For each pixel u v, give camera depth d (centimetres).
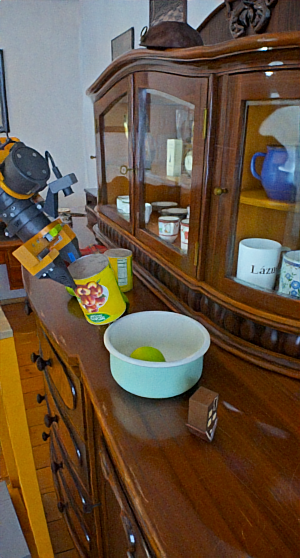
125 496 61.3
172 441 52.1
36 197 293.5
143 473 47.2
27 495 90.9
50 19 263.3
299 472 46.9
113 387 62.9
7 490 131.4
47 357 101.9
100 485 86.4
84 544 112.1
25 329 289.5
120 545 73.2
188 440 52.3
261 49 52.2
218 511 42.1
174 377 57.5
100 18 228.8
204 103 67.1
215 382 64.2
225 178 66.5
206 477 46.6
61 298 95.8
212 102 65.4
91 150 293.1
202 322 80.5
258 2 95.3
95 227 159.1
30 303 95.0
